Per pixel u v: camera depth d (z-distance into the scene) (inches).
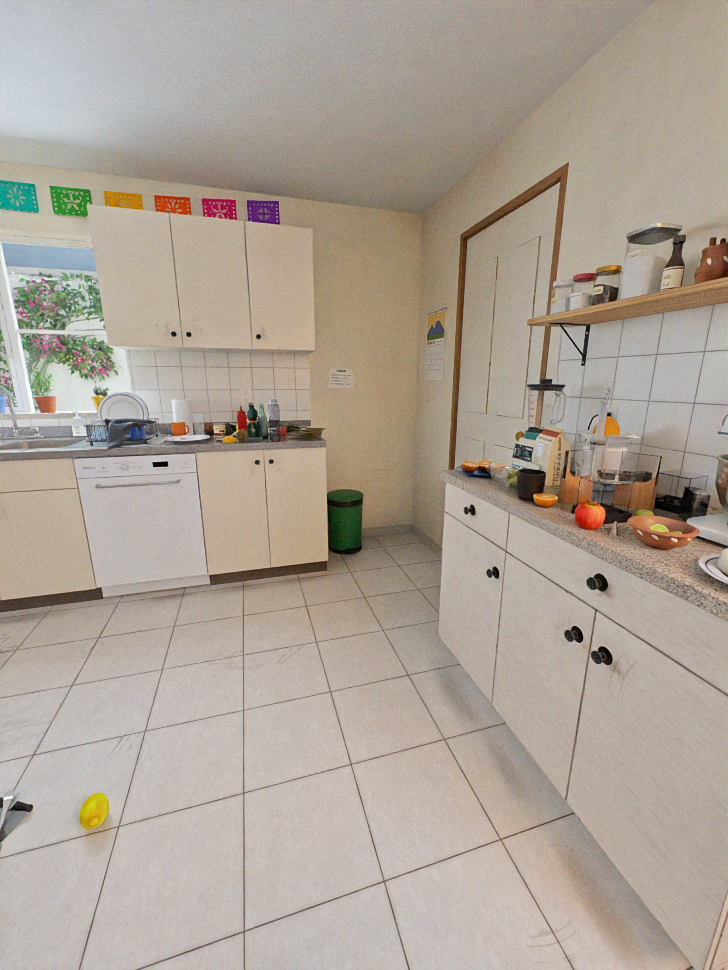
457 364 102.45
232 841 45.51
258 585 102.35
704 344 47.40
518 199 76.07
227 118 73.40
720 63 44.09
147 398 106.55
